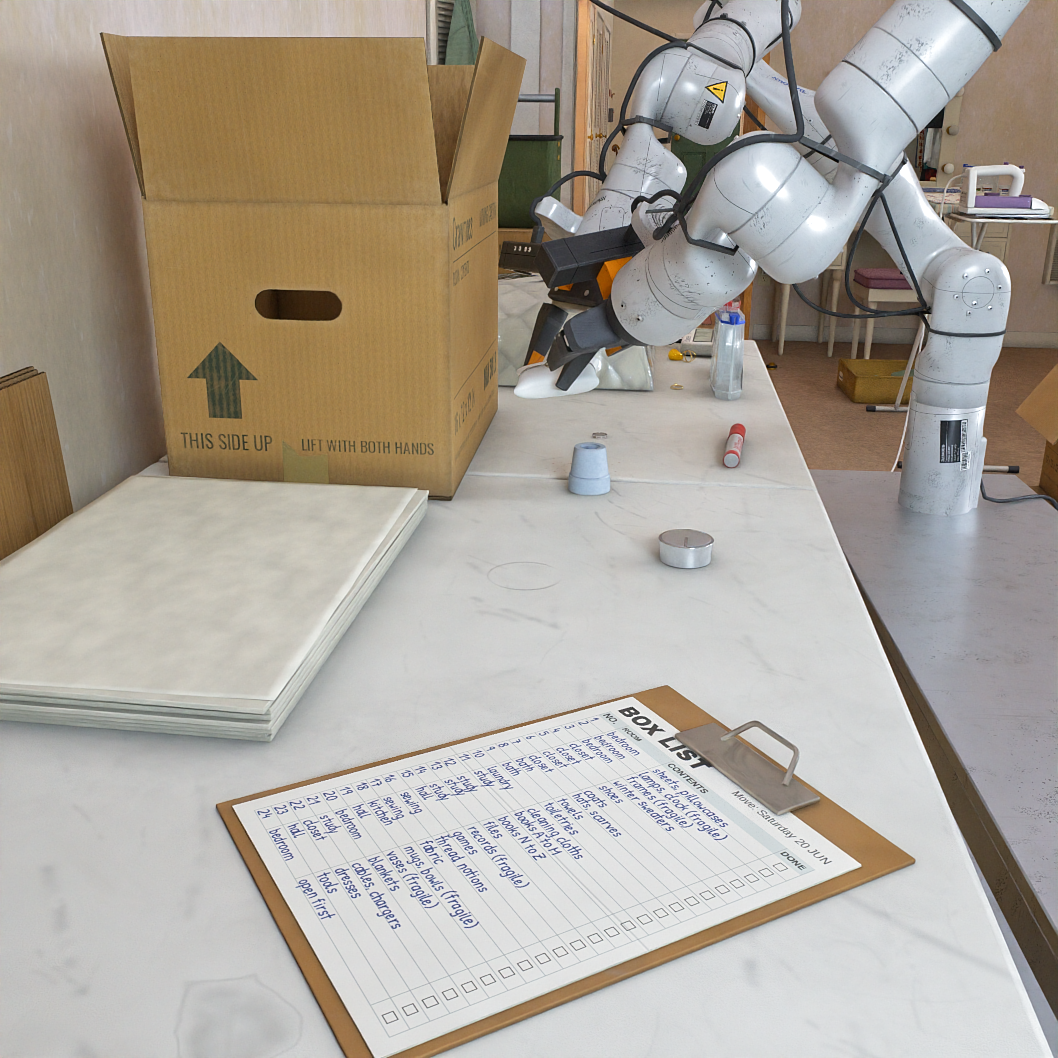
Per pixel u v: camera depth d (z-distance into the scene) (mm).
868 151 731
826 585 983
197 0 1631
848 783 688
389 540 997
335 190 1091
